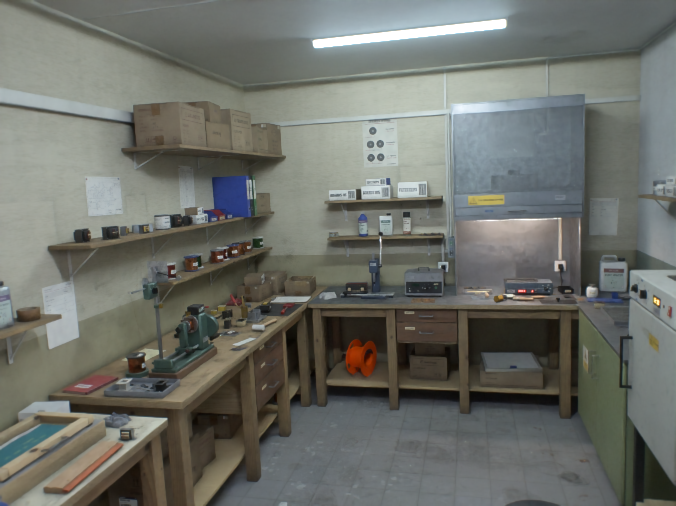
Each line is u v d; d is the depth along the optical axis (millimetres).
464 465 3442
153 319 3480
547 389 4148
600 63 4261
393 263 4838
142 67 3410
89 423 2208
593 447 3589
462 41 3723
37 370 2546
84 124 2886
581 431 3816
